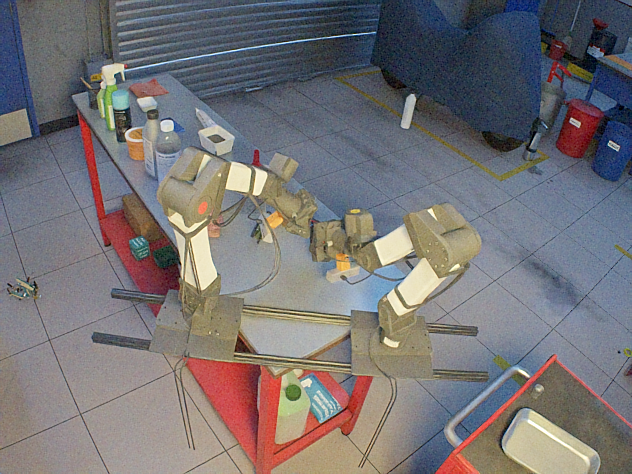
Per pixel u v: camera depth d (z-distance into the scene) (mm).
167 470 1711
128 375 2011
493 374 2220
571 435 984
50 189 2935
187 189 860
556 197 3539
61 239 2600
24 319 2146
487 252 2926
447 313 2505
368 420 1983
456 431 1970
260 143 3614
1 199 2804
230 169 933
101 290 2358
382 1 4239
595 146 4415
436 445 1912
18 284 2305
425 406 2058
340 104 4295
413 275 971
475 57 3524
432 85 4091
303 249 1420
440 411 2043
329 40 4575
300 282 1317
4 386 1855
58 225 2685
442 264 854
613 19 5974
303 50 4460
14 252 2473
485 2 5486
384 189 3323
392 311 1055
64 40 3114
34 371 1943
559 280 2796
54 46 3092
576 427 1044
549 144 4259
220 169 868
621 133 3874
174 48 3654
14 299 2227
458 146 3953
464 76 3721
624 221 3417
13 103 3131
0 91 3015
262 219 1254
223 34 3855
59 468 1633
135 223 2339
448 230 908
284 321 1208
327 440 1894
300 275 1337
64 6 2965
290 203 1180
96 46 3300
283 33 4213
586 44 6494
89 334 2144
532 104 3515
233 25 3860
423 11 3994
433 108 4489
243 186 1007
